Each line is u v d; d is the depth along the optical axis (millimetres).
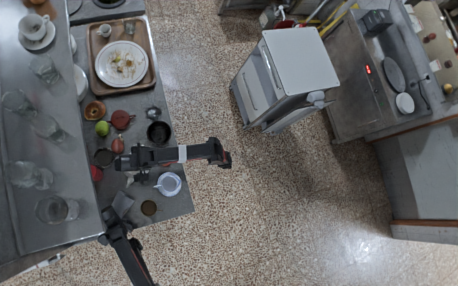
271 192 2363
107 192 1196
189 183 2177
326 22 2855
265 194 2344
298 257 2318
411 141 2322
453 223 2005
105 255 1887
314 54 1693
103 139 1235
